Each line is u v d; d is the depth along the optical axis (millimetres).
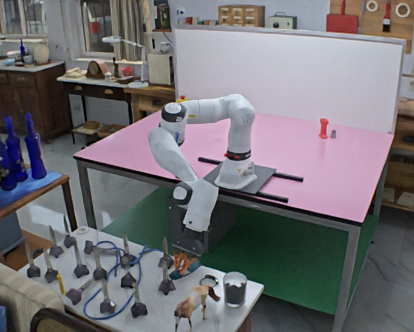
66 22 4610
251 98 3059
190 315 1270
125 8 4022
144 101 3708
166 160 1711
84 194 2590
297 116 2943
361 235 2680
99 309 1412
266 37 2823
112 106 4760
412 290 2515
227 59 3027
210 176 2117
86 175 2540
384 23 3036
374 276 2660
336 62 2664
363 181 2083
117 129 4716
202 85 3212
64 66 4863
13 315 1409
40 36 5081
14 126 5043
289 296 2204
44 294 1357
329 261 2456
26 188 1742
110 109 4793
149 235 2753
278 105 2979
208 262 2487
